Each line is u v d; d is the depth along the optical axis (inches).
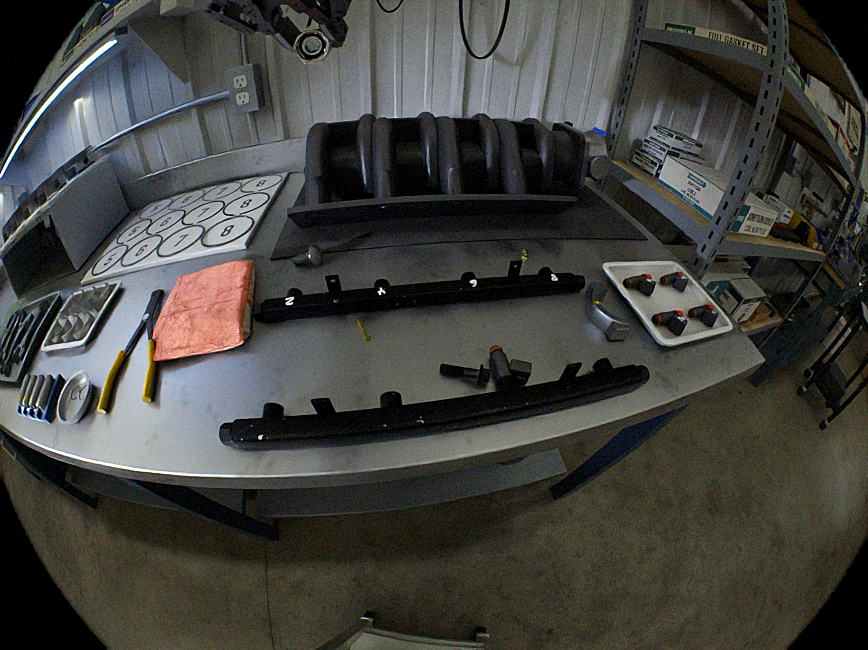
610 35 22.62
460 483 34.68
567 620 27.49
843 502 24.22
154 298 13.72
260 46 18.83
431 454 9.87
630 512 37.90
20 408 5.89
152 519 29.68
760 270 59.73
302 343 12.81
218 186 24.92
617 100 28.51
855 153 24.02
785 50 7.14
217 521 21.53
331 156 18.46
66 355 10.20
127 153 20.25
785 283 70.73
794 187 40.56
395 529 36.53
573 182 23.27
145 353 11.44
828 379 41.94
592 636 25.25
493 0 19.80
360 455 9.66
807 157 33.19
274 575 29.55
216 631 20.90
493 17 21.13
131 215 23.12
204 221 19.80
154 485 14.90
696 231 22.47
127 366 10.73
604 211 24.20
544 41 23.04
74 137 14.51
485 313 14.72
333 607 27.97
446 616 28.55
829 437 39.95
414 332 13.64
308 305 13.31
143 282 15.21
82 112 13.15
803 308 68.86
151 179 22.55
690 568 29.75
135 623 14.36
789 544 25.75
